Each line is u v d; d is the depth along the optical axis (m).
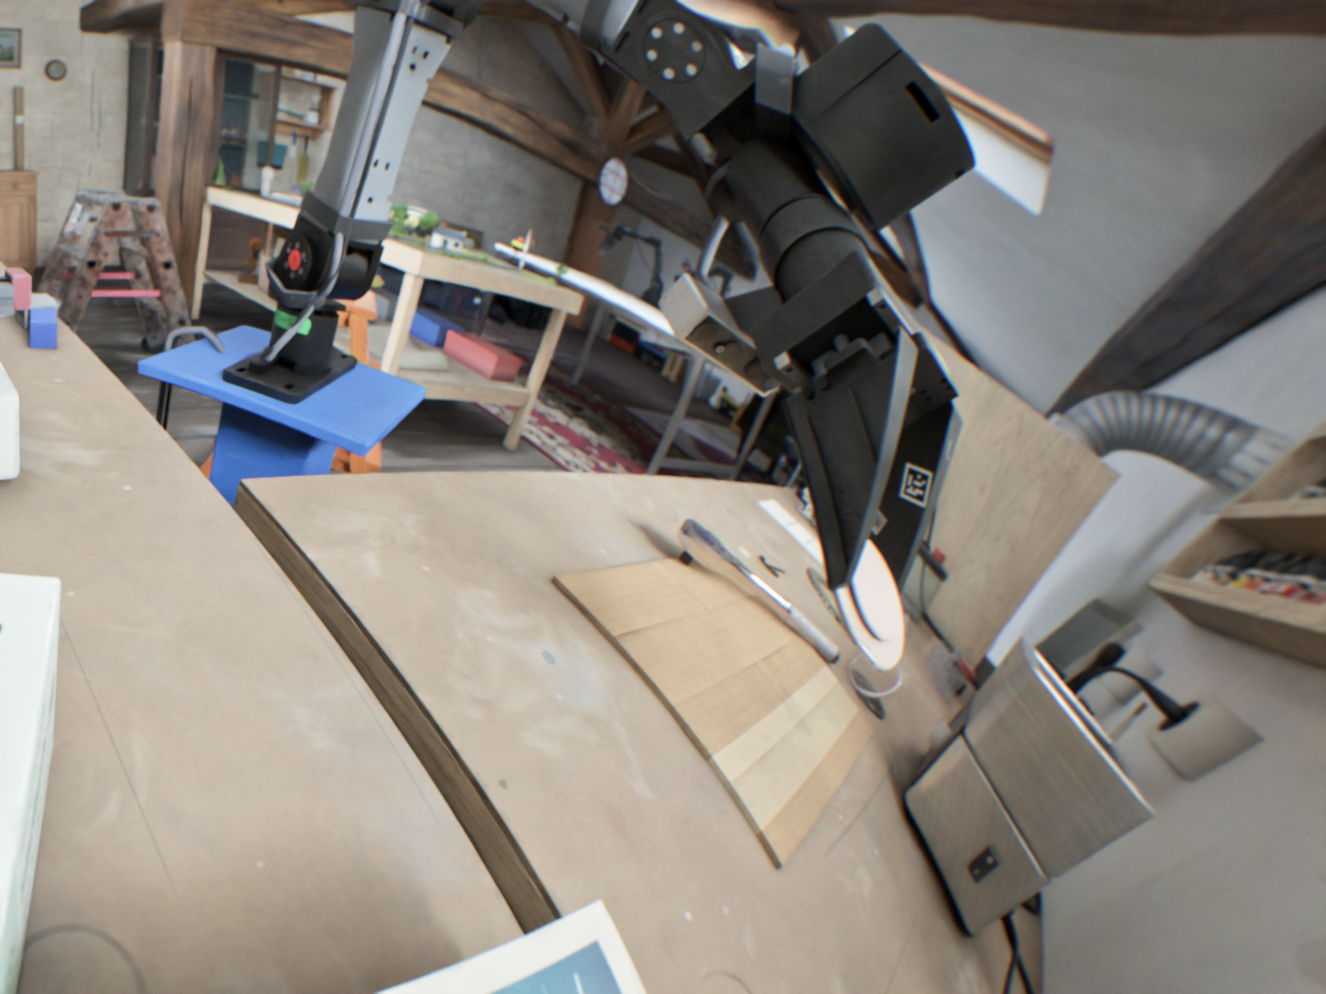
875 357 0.070
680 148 2.343
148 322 2.675
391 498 0.353
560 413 2.771
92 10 2.751
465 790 0.216
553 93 3.247
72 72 3.263
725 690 0.232
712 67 0.082
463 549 0.317
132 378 2.556
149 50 2.927
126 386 2.484
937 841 0.113
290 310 0.492
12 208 3.615
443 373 2.083
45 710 0.160
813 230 0.080
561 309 1.761
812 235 0.082
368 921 0.174
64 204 3.981
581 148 2.400
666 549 0.339
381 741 0.223
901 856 0.133
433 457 2.164
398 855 0.189
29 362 0.497
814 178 0.071
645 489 0.410
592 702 0.235
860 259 0.057
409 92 0.302
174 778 0.214
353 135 0.345
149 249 2.088
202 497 0.343
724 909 0.154
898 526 0.090
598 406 3.026
